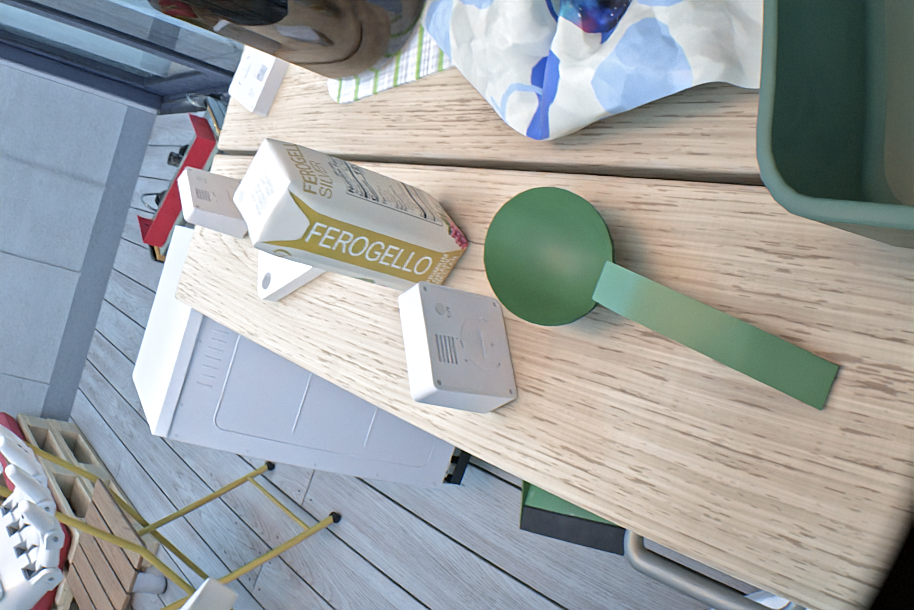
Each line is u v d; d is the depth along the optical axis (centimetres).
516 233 28.3
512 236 28.4
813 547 12.9
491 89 31.5
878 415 12.3
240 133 60.7
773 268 17.8
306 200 30.2
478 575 115.2
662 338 21.6
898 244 12.1
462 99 36.3
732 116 20.7
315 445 111.4
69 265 358.7
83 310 361.0
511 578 108.0
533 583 102.9
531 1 28.5
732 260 19.5
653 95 22.0
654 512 19.3
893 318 12.7
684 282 21.3
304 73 53.3
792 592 12.9
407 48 41.7
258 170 32.8
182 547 220.5
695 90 22.6
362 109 45.0
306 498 172.8
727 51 19.7
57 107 353.7
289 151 32.3
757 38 19.4
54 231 355.8
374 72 44.4
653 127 24.3
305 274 44.4
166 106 353.3
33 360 355.3
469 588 115.7
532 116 29.4
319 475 171.4
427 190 37.2
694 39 20.5
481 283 31.7
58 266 357.1
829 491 13.1
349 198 30.9
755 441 16.5
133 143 364.7
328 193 30.6
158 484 250.2
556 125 26.8
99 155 360.7
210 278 58.4
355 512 154.4
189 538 218.4
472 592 114.6
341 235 31.1
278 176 31.1
